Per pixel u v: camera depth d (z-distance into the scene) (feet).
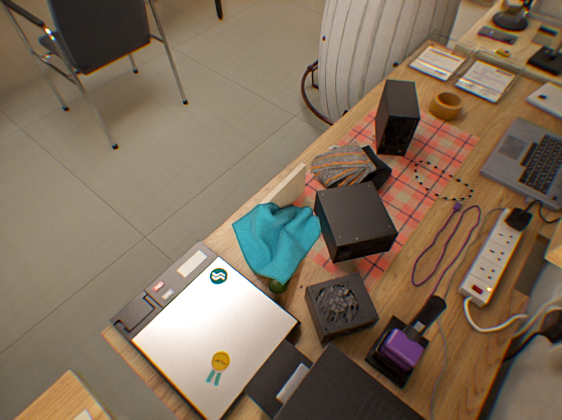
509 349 2.773
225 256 2.883
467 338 2.550
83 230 5.809
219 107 7.659
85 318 4.985
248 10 10.123
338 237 2.672
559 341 1.916
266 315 2.492
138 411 4.347
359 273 2.821
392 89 3.398
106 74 8.240
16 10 5.414
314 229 3.044
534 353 2.361
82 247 5.628
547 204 3.213
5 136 7.005
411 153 3.601
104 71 8.304
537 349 2.358
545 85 4.225
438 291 2.752
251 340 2.392
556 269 2.918
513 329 2.595
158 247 5.660
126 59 8.603
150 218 5.974
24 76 8.124
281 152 6.929
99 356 4.701
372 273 2.824
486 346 2.521
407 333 2.228
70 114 7.419
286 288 2.617
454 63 4.525
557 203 3.220
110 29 5.729
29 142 6.926
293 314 2.621
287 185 2.908
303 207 3.135
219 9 9.530
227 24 9.654
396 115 3.181
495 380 2.652
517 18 5.048
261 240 2.842
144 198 6.211
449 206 3.229
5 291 5.183
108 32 5.737
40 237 5.715
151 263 5.496
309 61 8.734
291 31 9.522
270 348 2.365
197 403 2.169
